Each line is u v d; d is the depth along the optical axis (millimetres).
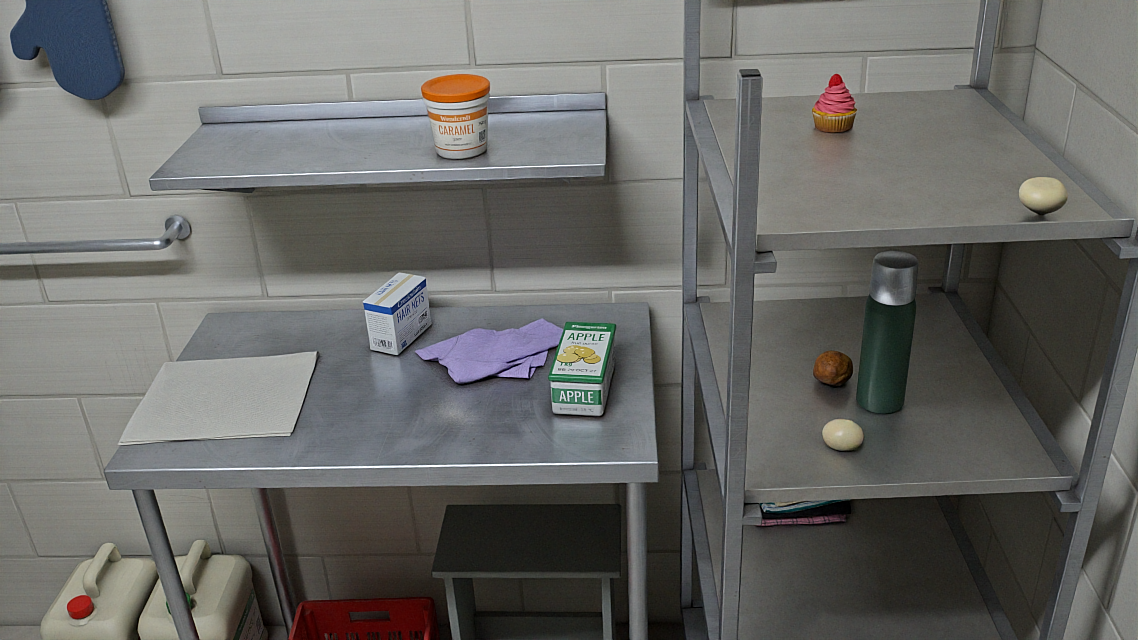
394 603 2337
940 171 1436
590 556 2036
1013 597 1941
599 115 1827
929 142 1531
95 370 2168
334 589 2446
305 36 1814
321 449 1665
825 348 1775
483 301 2060
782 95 1838
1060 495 1427
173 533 2380
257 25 1808
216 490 2314
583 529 2104
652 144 1890
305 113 1873
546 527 2115
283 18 1800
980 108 1647
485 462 1617
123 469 1643
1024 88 1818
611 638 2098
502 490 2287
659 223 1966
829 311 1881
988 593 1793
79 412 2223
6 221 2007
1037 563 1822
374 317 1876
